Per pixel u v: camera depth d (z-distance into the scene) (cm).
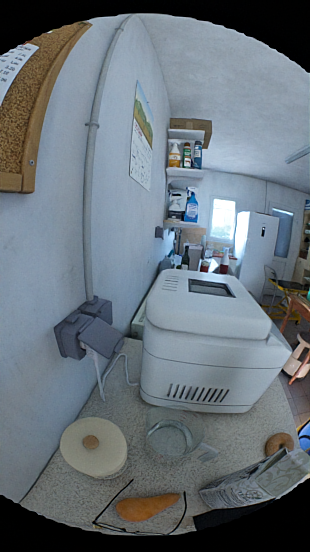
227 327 23.2
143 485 14.6
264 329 21.7
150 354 29.1
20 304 17.0
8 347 14.9
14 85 5.7
